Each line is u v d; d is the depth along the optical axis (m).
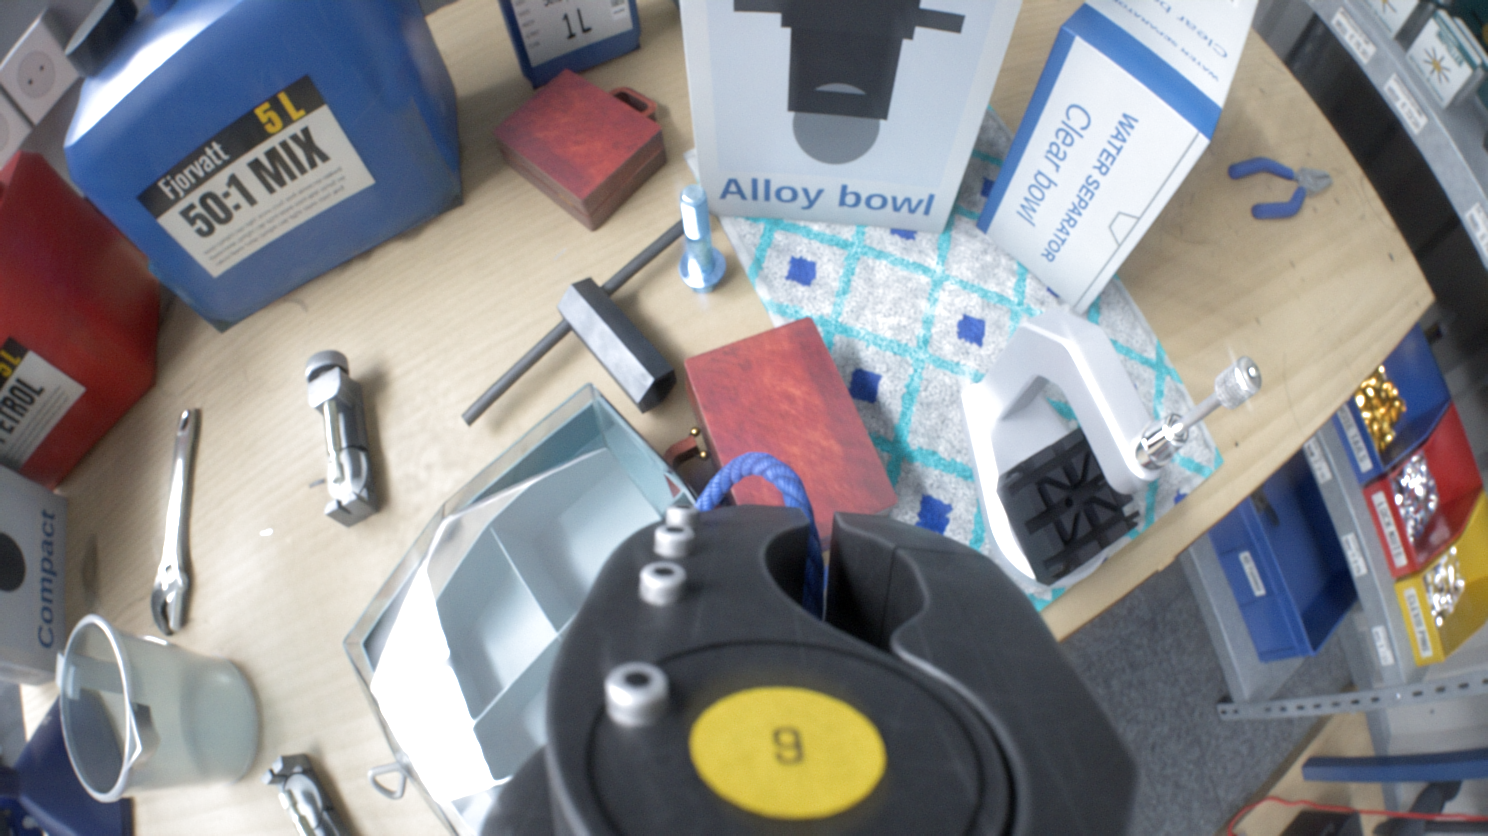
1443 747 0.751
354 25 0.243
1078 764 0.052
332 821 0.262
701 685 0.064
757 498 0.286
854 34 0.252
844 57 0.265
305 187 0.302
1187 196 0.402
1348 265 0.392
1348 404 0.667
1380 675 0.993
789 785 0.050
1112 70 0.232
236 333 0.370
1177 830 1.018
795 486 0.164
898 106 0.288
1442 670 0.773
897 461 0.332
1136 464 0.222
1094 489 0.295
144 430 0.346
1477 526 0.560
